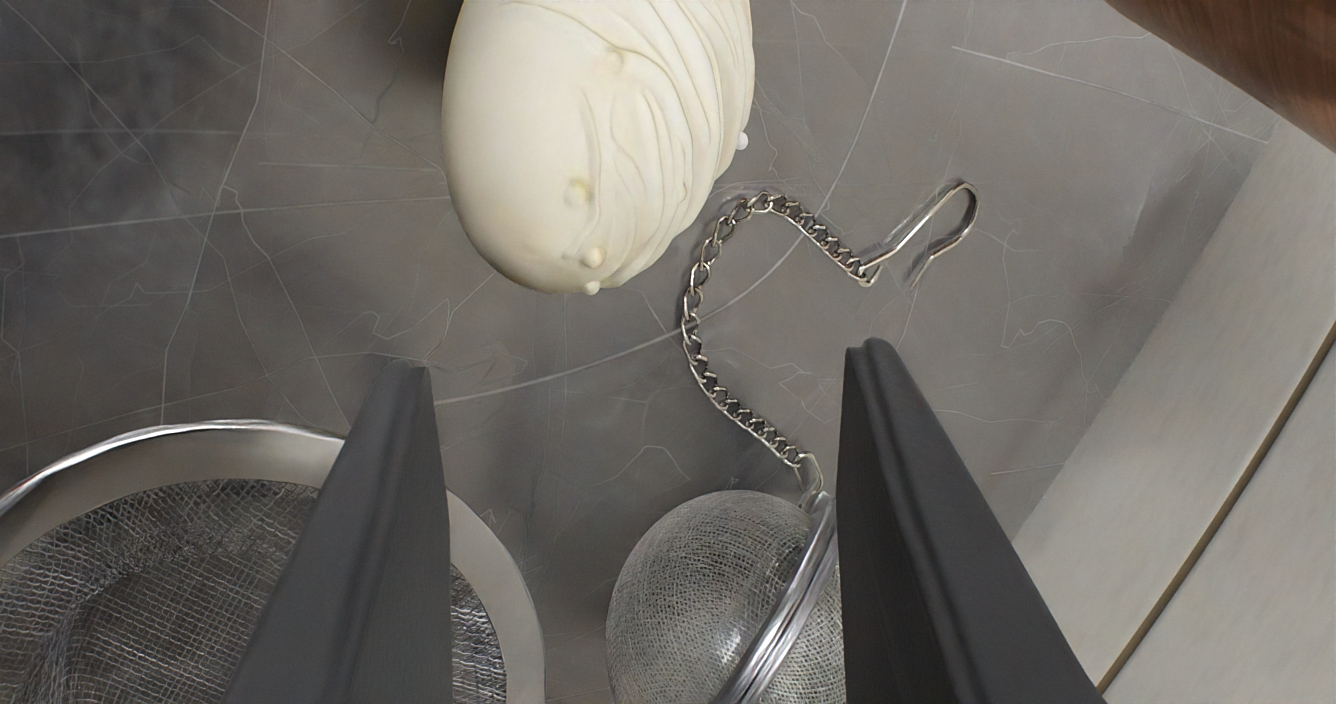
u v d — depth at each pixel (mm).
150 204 148
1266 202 299
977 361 252
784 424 230
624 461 214
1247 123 267
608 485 215
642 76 125
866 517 68
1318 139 157
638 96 125
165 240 152
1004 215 235
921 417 65
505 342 189
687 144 130
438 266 176
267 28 146
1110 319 272
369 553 58
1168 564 288
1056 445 284
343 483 62
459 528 160
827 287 219
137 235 149
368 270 171
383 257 171
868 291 225
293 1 146
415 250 173
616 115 123
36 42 129
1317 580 256
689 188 133
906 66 204
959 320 243
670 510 226
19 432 152
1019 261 244
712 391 217
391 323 177
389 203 167
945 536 58
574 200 122
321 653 52
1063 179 239
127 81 139
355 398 180
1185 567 285
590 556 221
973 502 60
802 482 237
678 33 129
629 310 199
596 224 125
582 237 125
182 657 184
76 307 149
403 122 163
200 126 147
